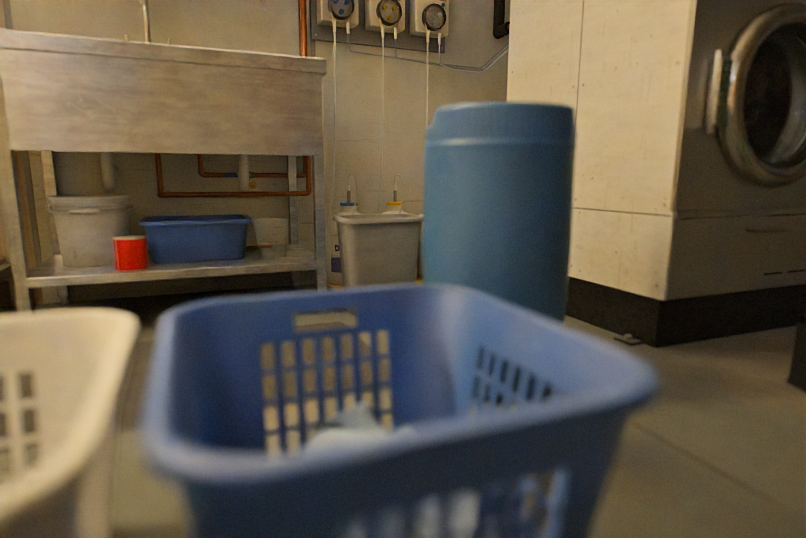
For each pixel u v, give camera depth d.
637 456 0.959
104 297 2.152
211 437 0.795
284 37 2.251
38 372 0.740
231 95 1.672
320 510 0.401
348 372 1.346
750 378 1.335
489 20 2.601
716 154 1.497
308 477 0.367
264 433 0.864
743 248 1.611
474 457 0.447
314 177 1.836
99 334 0.752
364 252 1.850
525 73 2.063
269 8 2.208
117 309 1.987
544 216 1.104
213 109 1.659
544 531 0.755
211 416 0.802
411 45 2.453
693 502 0.824
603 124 1.698
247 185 2.008
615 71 1.637
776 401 1.198
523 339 0.756
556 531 0.520
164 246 1.818
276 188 2.346
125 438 1.016
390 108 2.485
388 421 1.091
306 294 0.882
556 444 0.481
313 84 1.778
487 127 1.065
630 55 1.579
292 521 0.395
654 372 0.537
